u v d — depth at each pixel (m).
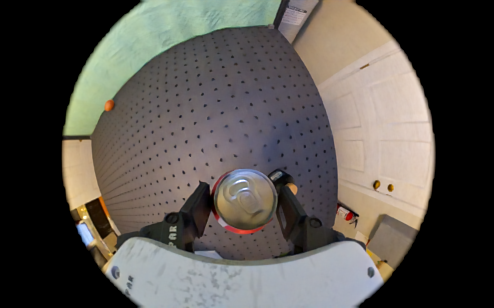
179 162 0.343
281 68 0.346
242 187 0.084
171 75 0.305
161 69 0.292
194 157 0.347
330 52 0.423
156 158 0.331
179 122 0.331
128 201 0.322
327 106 0.795
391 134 0.232
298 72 0.353
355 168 0.637
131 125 0.300
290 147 0.374
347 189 0.748
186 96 0.324
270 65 0.341
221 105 0.341
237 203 0.078
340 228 0.810
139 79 0.276
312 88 0.364
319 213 0.420
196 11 0.120
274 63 0.341
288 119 0.365
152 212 0.344
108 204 0.288
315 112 0.374
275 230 0.402
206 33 0.286
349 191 0.719
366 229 0.409
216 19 0.215
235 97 0.343
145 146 0.321
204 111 0.337
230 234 0.384
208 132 0.345
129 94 0.276
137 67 0.238
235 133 0.353
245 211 0.074
